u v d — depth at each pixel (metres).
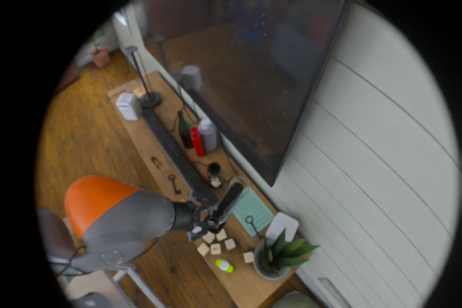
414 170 0.359
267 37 0.335
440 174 0.313
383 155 0.405
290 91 0.370
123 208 0.306
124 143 1.876
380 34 0.273
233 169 1.134
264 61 0.379
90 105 2.100
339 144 0.494
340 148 0.499
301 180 0.735
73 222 0.280
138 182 1.695
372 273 0.667
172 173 1.116
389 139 0.373
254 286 0.880
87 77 2.357
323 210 0.724
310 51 0.284
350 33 0.315
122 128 1.962
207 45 0.512
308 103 0.361
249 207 1.052
